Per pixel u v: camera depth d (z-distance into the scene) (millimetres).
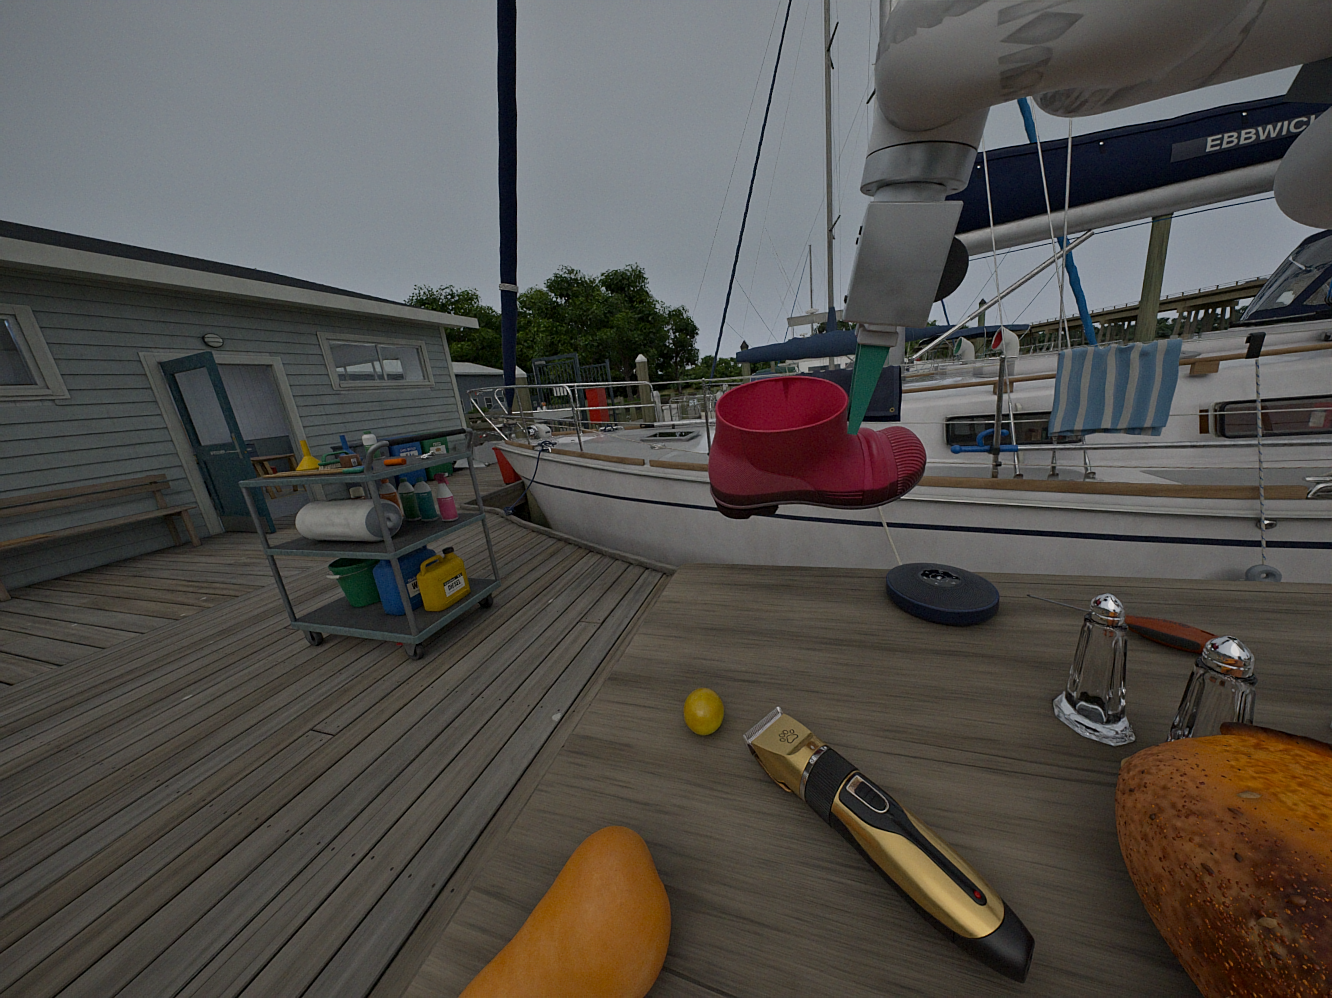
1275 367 1849
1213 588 474
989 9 202
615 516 3261
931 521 1951
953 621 447
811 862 250
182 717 1670
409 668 1833
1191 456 1952
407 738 1435
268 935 916
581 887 197
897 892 220
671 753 335
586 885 197
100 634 2503
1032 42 201
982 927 192
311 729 1536
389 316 6703
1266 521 1460
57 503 3700
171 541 4443
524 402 5425
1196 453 1946
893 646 434
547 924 194
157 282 4069
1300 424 3381
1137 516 1611
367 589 2123
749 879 245
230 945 906
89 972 885
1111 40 193
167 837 1169
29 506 3567
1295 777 181
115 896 1030
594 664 1726
